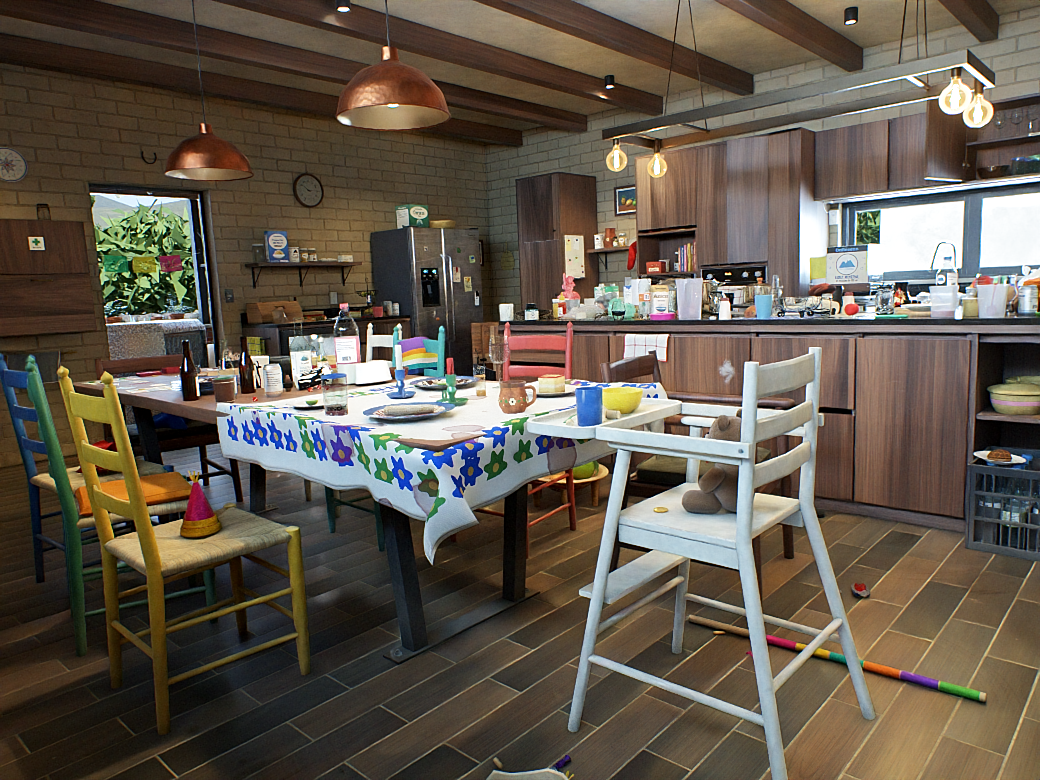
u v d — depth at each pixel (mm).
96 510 2110
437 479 1763
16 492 4608
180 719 2002
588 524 3485
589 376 4335
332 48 5283
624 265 7632
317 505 4013
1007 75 5239
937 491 3148
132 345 6744
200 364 7329
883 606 2488
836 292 3792
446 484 1717
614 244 7442
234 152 3242
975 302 3111
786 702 1952
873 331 3237
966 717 1851
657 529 1706
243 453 2398
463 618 2519
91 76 5159
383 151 7662
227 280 6511
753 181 5894
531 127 8165
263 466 2297
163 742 1900
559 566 2976
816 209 5959
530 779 1451
